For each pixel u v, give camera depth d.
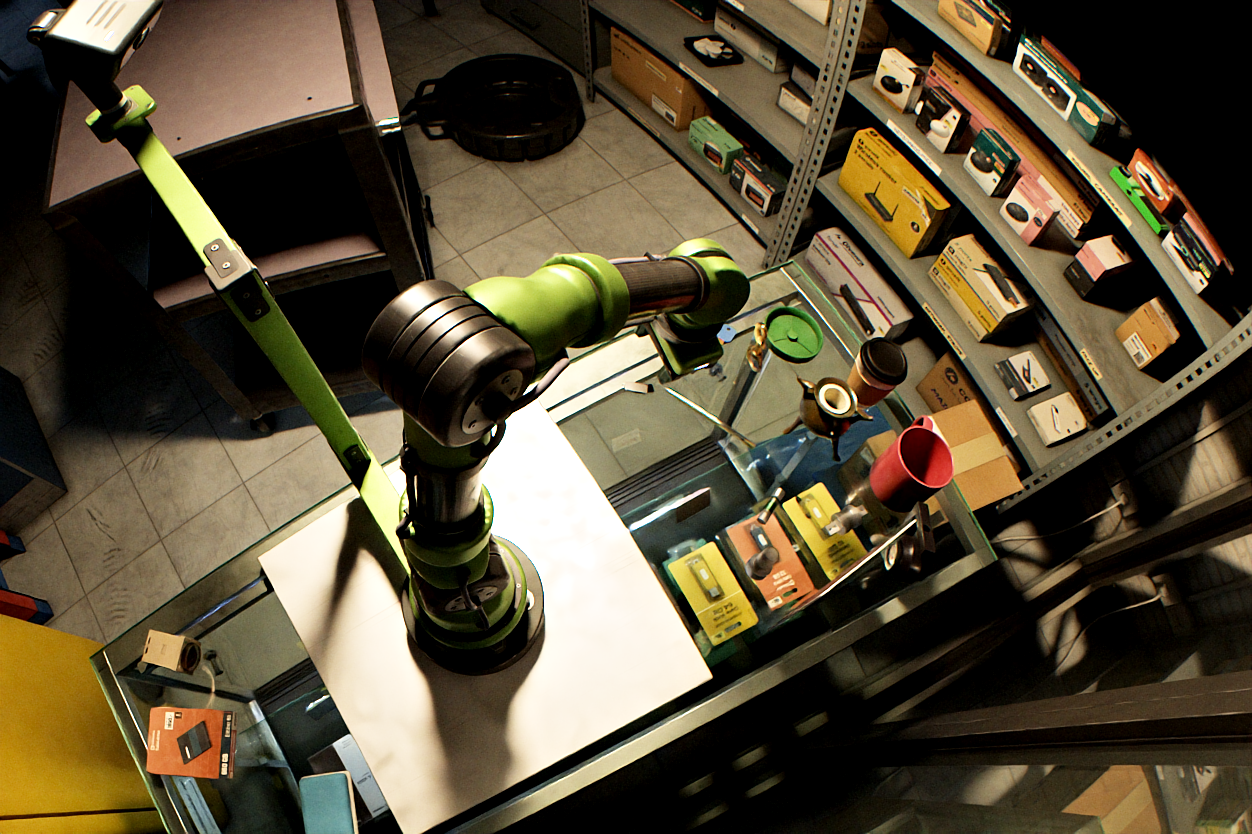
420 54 1.672
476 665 0.827
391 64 1.706
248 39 0.803
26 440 2.014
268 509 1.945
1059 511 1.262
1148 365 0.563
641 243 1.568
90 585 2.129
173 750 0.999
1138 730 0.370
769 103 1.009
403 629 0.895
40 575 2.185
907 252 0.966
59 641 1.678
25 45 2.164
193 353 1.446
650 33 1.061
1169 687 0.355
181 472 2.018
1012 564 1.339
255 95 0.810
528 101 1.596
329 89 0.776
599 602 0.822
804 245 1.325
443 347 0.321
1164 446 0.742
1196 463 0.654
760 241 1.458
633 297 0.370
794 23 0.680
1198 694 0.302
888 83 0.612
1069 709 0.507
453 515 0.501
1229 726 0.247
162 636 0.963
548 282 0.339
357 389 1.673
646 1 1.038
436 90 1.536
